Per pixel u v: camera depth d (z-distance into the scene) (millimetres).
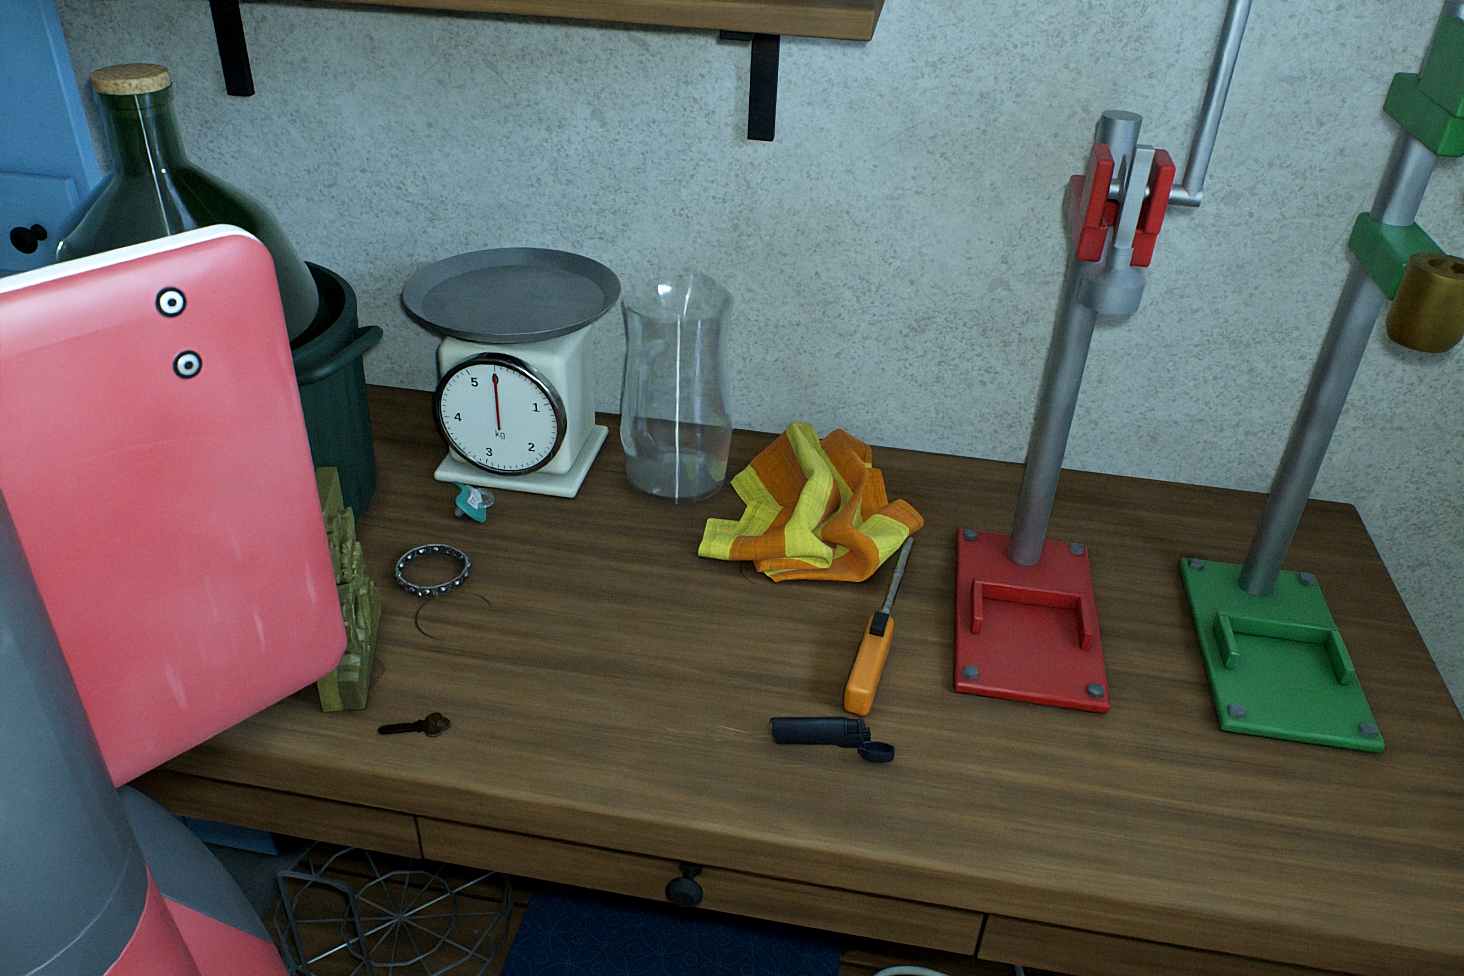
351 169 1196
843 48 1043
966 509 1145
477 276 1147
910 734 880
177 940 343
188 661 344
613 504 1130
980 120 1056
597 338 1254
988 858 783
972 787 837
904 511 1081
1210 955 836
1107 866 781
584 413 1165
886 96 1060
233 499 333
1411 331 752
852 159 1097
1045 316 1148
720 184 1134
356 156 1187
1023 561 1048
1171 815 821
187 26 1143
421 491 1137
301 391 947
